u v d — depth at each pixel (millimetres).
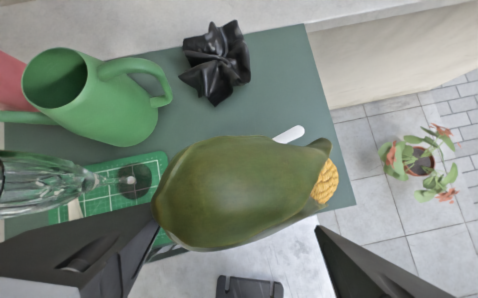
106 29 419
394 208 1169
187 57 364
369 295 67
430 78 1040
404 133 1244
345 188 354
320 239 105
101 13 425
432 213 1162
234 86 374
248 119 377
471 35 657
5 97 287
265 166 85
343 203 350
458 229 1146
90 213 348
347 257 82
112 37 415
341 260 85
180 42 412
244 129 374
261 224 79
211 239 72
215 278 354
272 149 98
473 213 1160
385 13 439
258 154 89
